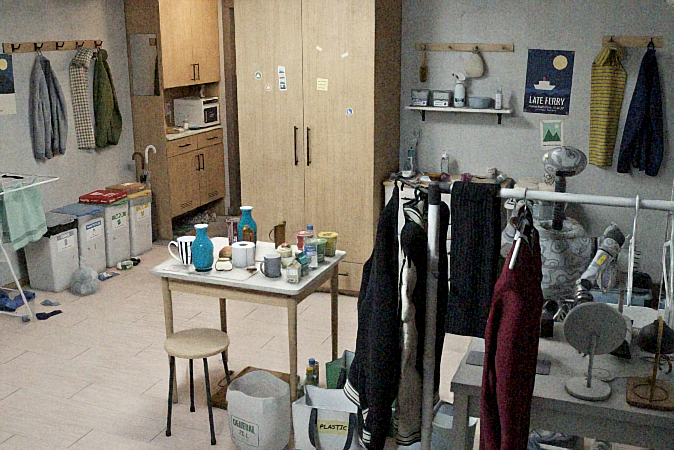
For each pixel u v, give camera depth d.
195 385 3.822
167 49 6.126
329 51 4.650
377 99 4.680
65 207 5.488
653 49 4.407
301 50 4.720
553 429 2.193
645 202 1.768
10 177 4.725
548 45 4.699
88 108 5.691
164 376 3.922
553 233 2.788
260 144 5.007
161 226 6.510
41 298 5.070
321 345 4.304
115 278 5.478
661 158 4.511
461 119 5.037
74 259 5.292
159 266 3.477
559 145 4.832
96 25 5.792
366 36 4.534
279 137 4.939
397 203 2.032
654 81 4.417
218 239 3.920
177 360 4.113
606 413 2.100
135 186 5.958
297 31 4.697
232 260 3.563
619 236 2.573
